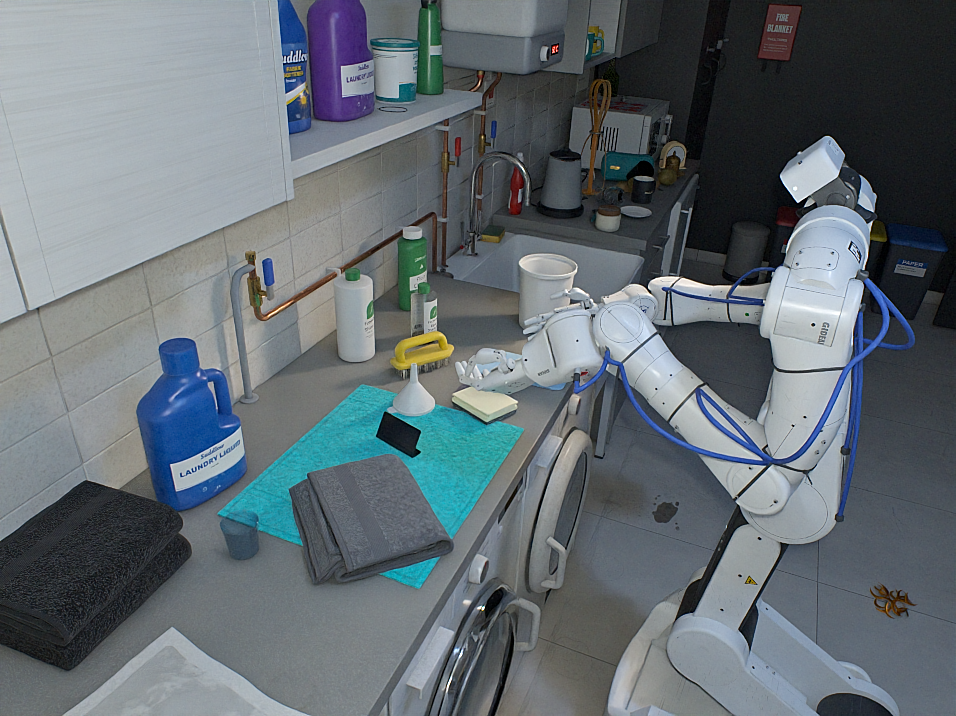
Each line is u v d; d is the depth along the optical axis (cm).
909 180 417.4
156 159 82.9
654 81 356.5
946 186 411.5
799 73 415.1
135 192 81.3
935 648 215.4
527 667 203.9
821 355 88.3
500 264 255.2
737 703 143.3
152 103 80.6
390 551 111.6
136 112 78.9
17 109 66.6
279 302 160.9
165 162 84.3
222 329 145.2
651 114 315.8
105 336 118.5
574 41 233.2
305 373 164.8
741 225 445.7
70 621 92.7
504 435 146.3
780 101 425.3
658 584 233.1
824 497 115.7
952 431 318.6
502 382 118.5
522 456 141.1
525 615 193.4
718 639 138.5
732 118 439.6
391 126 142.3
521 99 273.8
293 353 170.8
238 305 143.0
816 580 237.5
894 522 264.2
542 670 203.2
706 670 143.4
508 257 261.6
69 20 69.3
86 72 72.2
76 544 102.1
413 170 205.7
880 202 428.4
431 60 170.4
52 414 112.5
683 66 348.3
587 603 225.0
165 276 127.7
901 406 335.2
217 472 125.3
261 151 99.4
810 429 92.7
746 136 441.0
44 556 100.0
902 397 342.4
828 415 85.4
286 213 155.9
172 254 128.1
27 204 69.6
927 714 196.0
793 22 401.7
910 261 403.1
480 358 118.5
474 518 125.1
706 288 158.4
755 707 141.5
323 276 175.1
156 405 114.0
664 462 290.0
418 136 204.2
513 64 194.0
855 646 214.9
